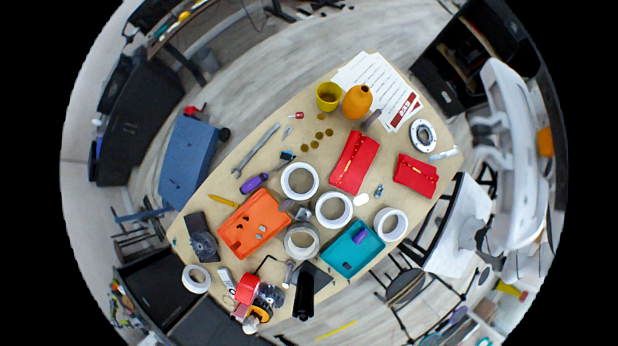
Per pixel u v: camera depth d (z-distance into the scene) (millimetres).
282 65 1229
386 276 1158
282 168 454
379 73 464
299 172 454
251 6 1165
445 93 998
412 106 460
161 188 1011
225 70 1232
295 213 450
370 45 1240
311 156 455
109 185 803
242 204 451
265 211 447
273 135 458
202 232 407
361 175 441
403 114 459
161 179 1010
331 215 449
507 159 62
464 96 1087
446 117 1212
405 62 1234
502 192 75
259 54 1236
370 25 1254
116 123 565
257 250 445
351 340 1119
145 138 1056
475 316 760
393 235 417
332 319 1139
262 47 1240
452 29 622
